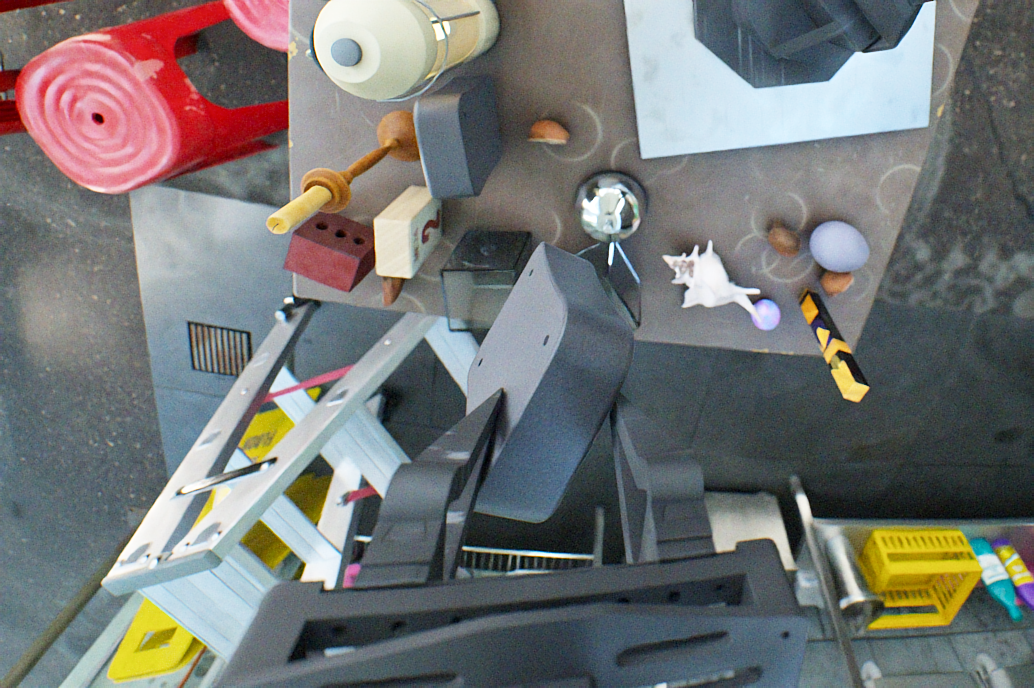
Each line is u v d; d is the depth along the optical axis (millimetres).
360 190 499
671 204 542
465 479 153
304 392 1070
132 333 1292
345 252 463
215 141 809
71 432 1362
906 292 1537
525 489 182
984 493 1882
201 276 1265
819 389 1608
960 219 1482
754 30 407
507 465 179
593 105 502
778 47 396
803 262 583
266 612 101
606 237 493
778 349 616
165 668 856
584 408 192
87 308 1257
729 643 114
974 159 1428
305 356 1368
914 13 302
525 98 492
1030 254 1555
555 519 1654
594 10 476
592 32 482
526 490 182
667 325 586
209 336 1316
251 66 1136
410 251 442
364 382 839
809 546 1486
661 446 174
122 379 1330
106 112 716
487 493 176
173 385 1349
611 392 197
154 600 615
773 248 572
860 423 1678
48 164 1139
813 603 1603
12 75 1052
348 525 980
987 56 1342
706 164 533
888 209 575
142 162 743
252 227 1243
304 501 1343
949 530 1646
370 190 500
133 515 1469
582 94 498
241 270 1273
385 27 280
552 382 186
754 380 1565
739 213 554
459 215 519
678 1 465
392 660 93
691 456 161
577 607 105
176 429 1393
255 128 885
